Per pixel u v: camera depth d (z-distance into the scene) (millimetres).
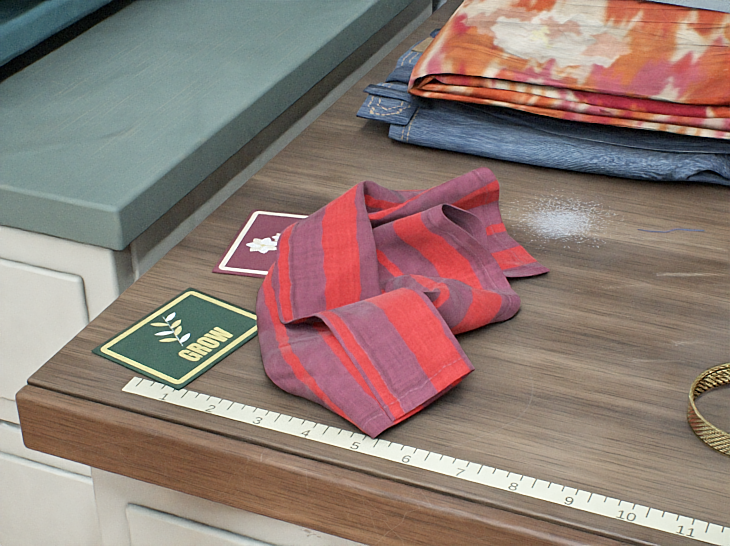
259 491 639
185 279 767
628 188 851
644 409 656
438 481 613
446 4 1139
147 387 678
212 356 698
